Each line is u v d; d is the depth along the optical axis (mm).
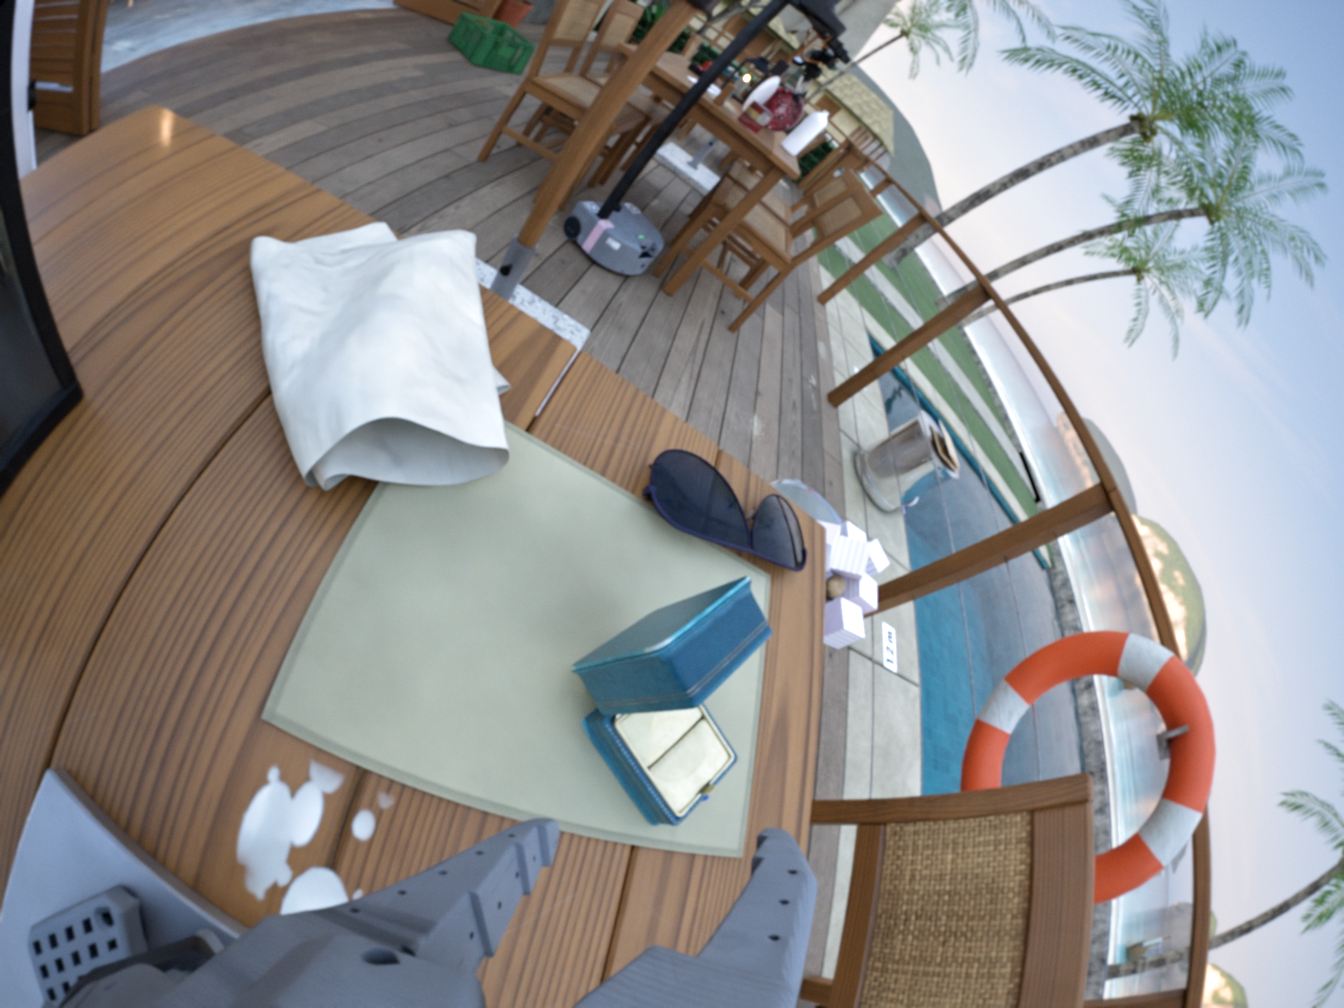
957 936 330
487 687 181
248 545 139
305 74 1071
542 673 198
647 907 176
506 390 249
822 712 1406
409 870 130
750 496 348
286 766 119
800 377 2321
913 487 2092
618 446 287
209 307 148
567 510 242
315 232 202
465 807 155
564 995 134
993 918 318
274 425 161
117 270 107
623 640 181
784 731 273
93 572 86
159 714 92
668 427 324
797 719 284
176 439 126
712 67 1046
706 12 504
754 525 302
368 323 159
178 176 136
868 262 2848
